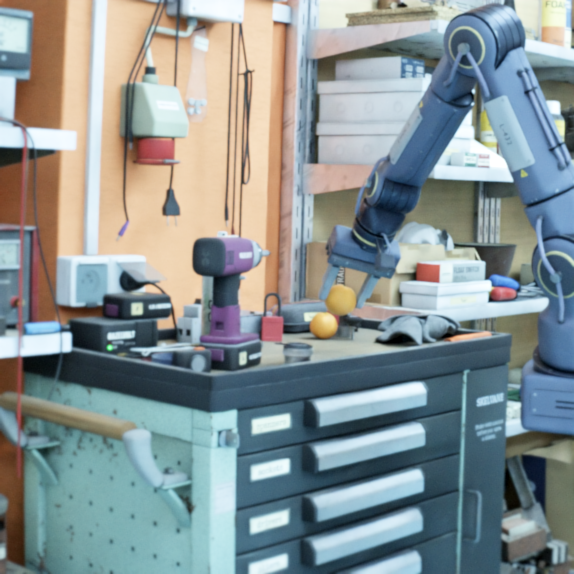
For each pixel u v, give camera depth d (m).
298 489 1.856
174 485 1.711
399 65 2.741
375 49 3.070
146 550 1.814
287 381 1.827
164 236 2.296
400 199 1.879
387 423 2.031
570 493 3.312
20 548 2.159
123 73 2.212
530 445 3.725
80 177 2.138
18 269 1.886
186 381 1.740
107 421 1.704
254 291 2.490
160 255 2.289
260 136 2.500
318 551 1.854
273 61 2.846
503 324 3.589
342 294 1.991
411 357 2.071
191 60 2.345
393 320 2.382
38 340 1.828
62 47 2.112
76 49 2.126
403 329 2.249
